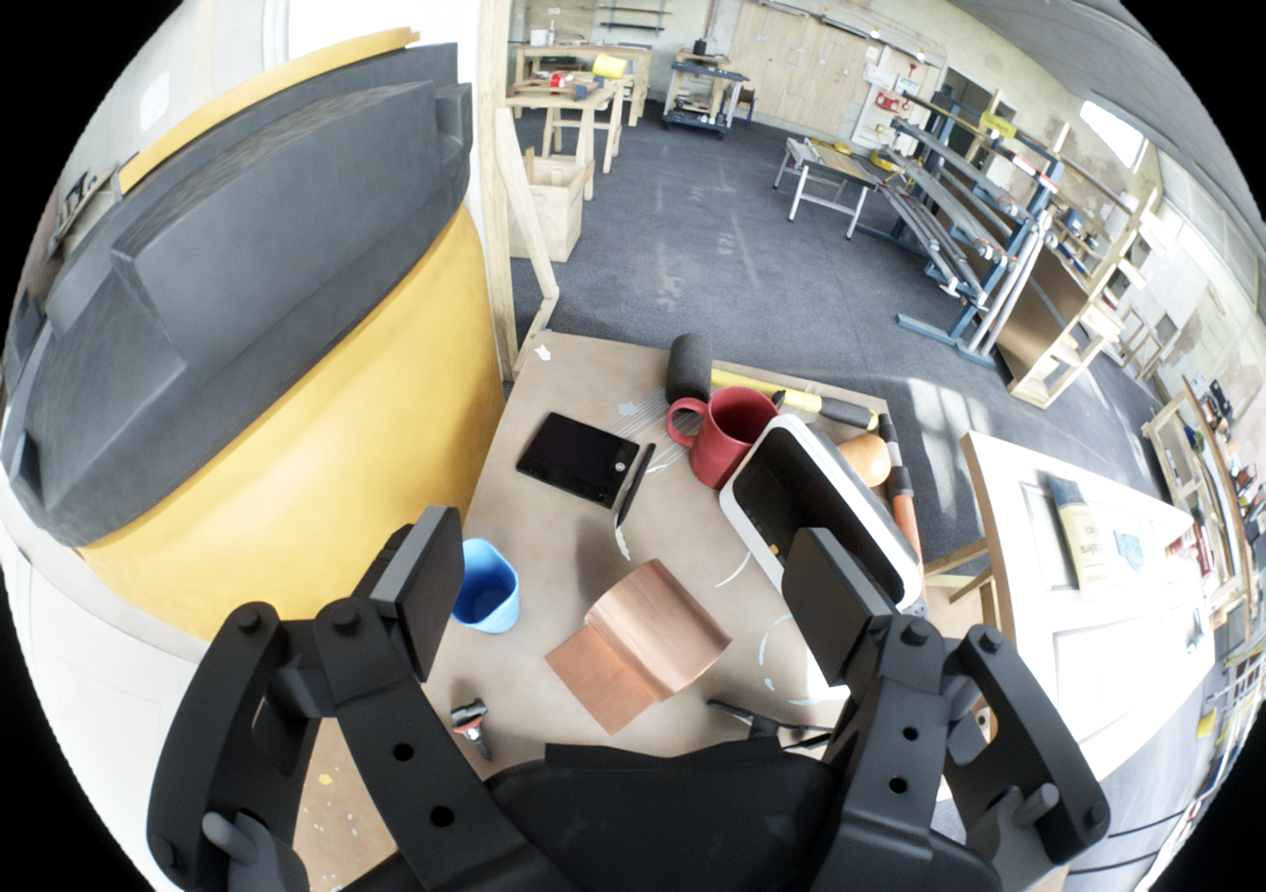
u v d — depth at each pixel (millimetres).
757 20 3449
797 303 2150
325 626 53
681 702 383
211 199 128
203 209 126
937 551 1448
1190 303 2288
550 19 3598
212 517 262
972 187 1458
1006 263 1605
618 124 2738
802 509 390
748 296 2105
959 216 1719
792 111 4544
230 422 233
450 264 474
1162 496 2113
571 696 372
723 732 370
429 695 347
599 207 2455
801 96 4318
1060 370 2585
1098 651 481
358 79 299
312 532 367
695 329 1893
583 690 377
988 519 632
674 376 544
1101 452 2114
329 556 408
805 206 3016
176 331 151
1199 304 2429
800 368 1862
